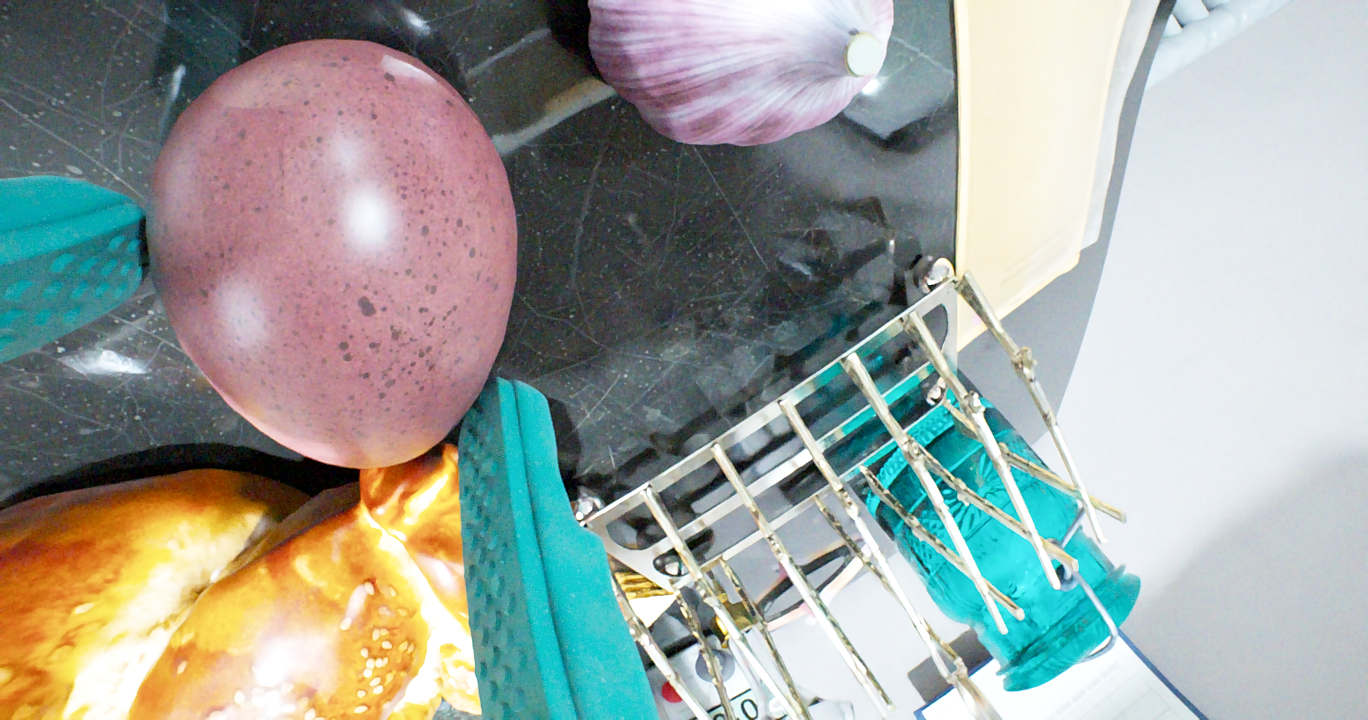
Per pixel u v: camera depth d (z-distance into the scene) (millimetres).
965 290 181
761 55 83
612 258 146
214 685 89
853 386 234
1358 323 408
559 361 159
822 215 168
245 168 52
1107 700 299
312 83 56
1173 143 600
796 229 167
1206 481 372
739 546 243
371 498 109
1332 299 426
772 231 163
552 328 151
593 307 153
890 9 93
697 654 344
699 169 141
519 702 54
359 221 59
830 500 296
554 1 100
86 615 91
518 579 65
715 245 158
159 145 80
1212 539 348
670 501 228
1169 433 406
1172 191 556
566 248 138
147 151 80
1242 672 303
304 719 93
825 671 401
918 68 147
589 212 135
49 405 97
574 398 170
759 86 88
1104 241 275
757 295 177
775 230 164
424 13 90
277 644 92
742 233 159
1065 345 335
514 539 70
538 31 103
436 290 68
